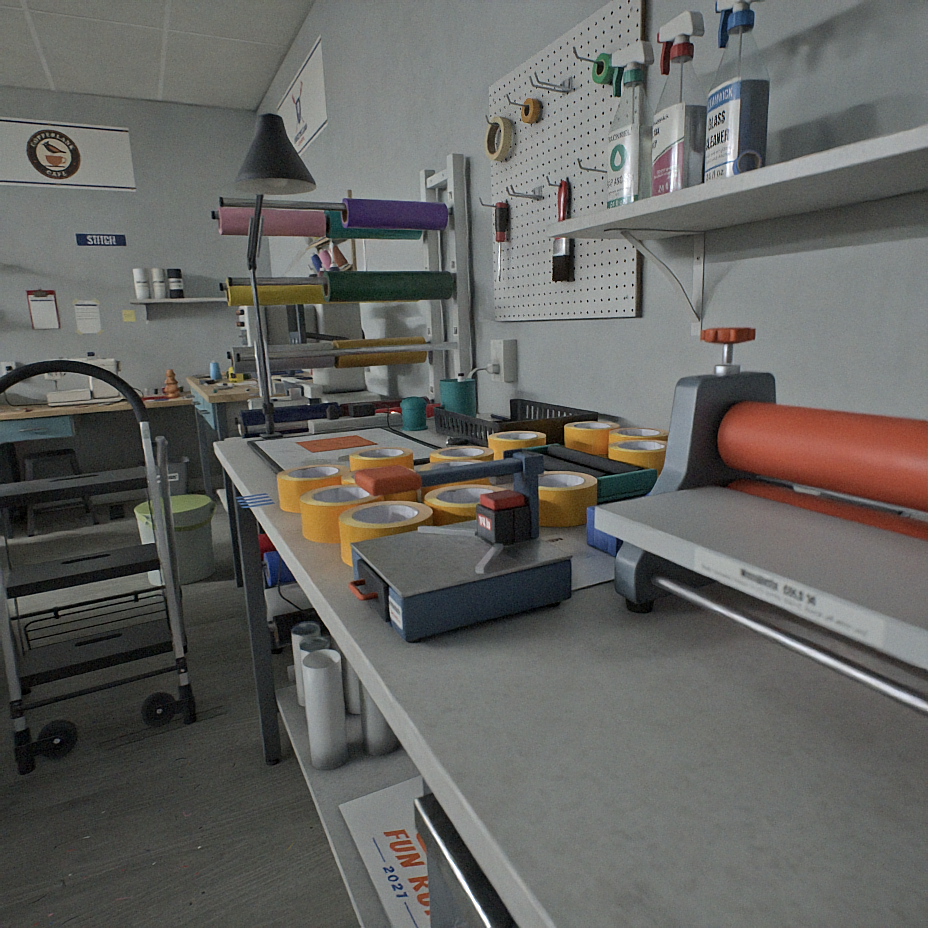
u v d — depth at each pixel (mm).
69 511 4446
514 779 393
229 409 2902
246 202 1696
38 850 1516
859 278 945
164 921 1320
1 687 2232
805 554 425
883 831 344
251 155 1204
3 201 4086
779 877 318
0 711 2088
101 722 2007
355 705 1649
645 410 1387
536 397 1769
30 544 3767
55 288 4283
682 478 593
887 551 425
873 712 445
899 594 361
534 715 456
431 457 1109
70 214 4250
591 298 1469
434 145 2137
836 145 951
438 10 1997
